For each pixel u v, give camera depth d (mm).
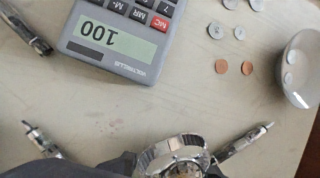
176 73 132
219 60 137
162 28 106
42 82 111
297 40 135
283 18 149
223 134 148
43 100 113
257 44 145
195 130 141
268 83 153
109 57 102
